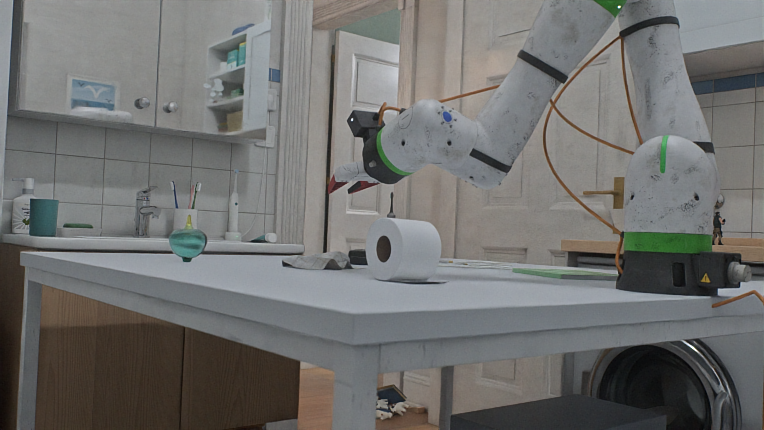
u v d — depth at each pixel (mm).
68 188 2314
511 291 1062
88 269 1312
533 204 3036
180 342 2066
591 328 944
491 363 3186
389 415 3525
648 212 1160
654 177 1156
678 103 1332
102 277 1252
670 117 1329
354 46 4948
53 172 2286
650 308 1012
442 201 3509
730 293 1230
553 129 2977
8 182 2207
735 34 2264
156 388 2023
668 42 1356
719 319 1154
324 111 4854
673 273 1145
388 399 3710
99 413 1928
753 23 2223
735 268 1105
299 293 880
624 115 2719
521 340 859
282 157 2771
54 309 1857
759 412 1866
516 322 838
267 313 817
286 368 2281
